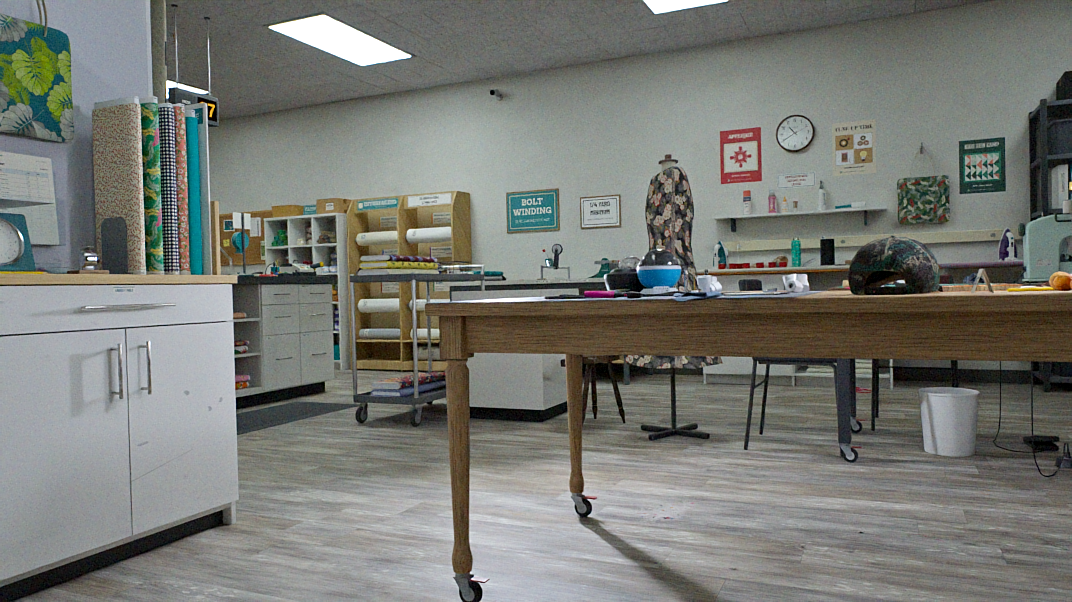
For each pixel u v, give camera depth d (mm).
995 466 3160
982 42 5626
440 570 2138
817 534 2365
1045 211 5102
